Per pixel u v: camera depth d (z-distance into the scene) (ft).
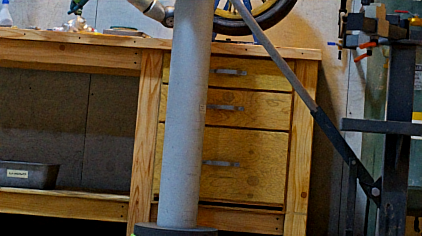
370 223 14.253
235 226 14.125
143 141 14.221
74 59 14.465
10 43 14.536
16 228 16.005
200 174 13.031
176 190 12.793
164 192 12.857
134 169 14.192
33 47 14.513
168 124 12.958
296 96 14.165
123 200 14.158
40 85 16.437
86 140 16.315
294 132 14.120
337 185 16.036
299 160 14.081
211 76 14.194
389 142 10.045
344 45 11.102
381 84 14.431
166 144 12.941
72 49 14.480
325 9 16.305
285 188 14.054
